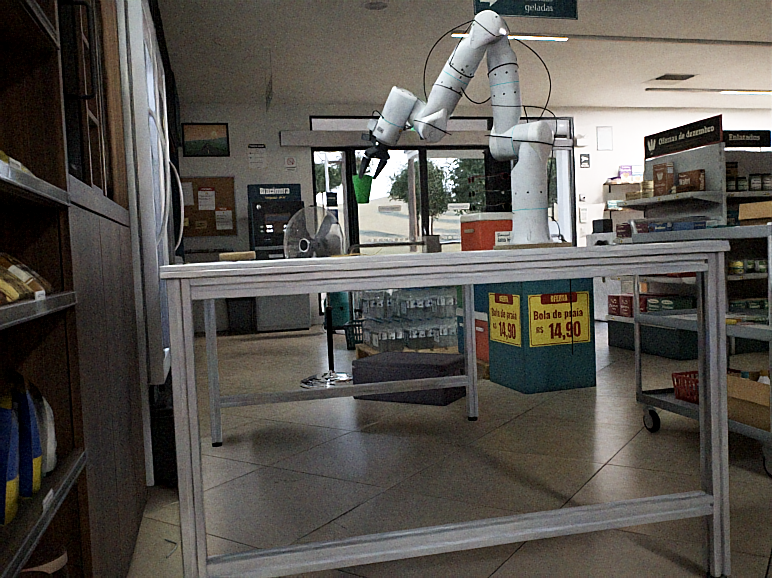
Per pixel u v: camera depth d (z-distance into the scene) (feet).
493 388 13.678
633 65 24.259
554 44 21.308
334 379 14.597
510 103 7.874
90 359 4.877
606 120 31.361
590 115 31.153
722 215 16.022
